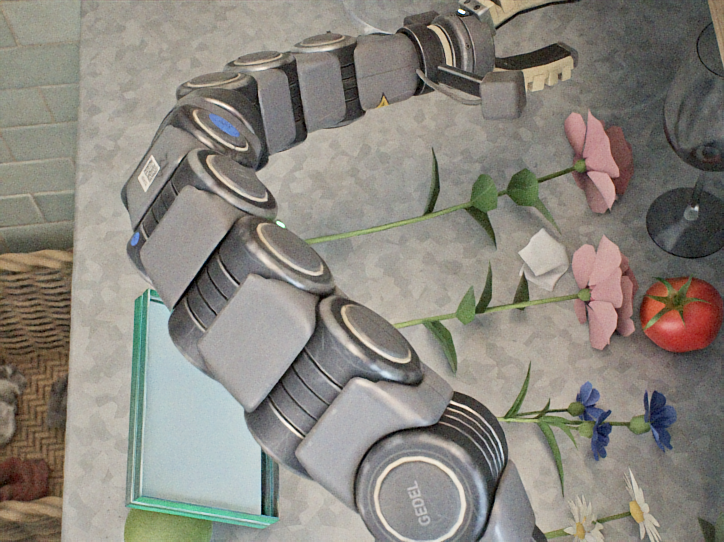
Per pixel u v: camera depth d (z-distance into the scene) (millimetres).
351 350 538
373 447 543
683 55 1218
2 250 2037
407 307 1114
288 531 1029
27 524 1778
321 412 547
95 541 1036
